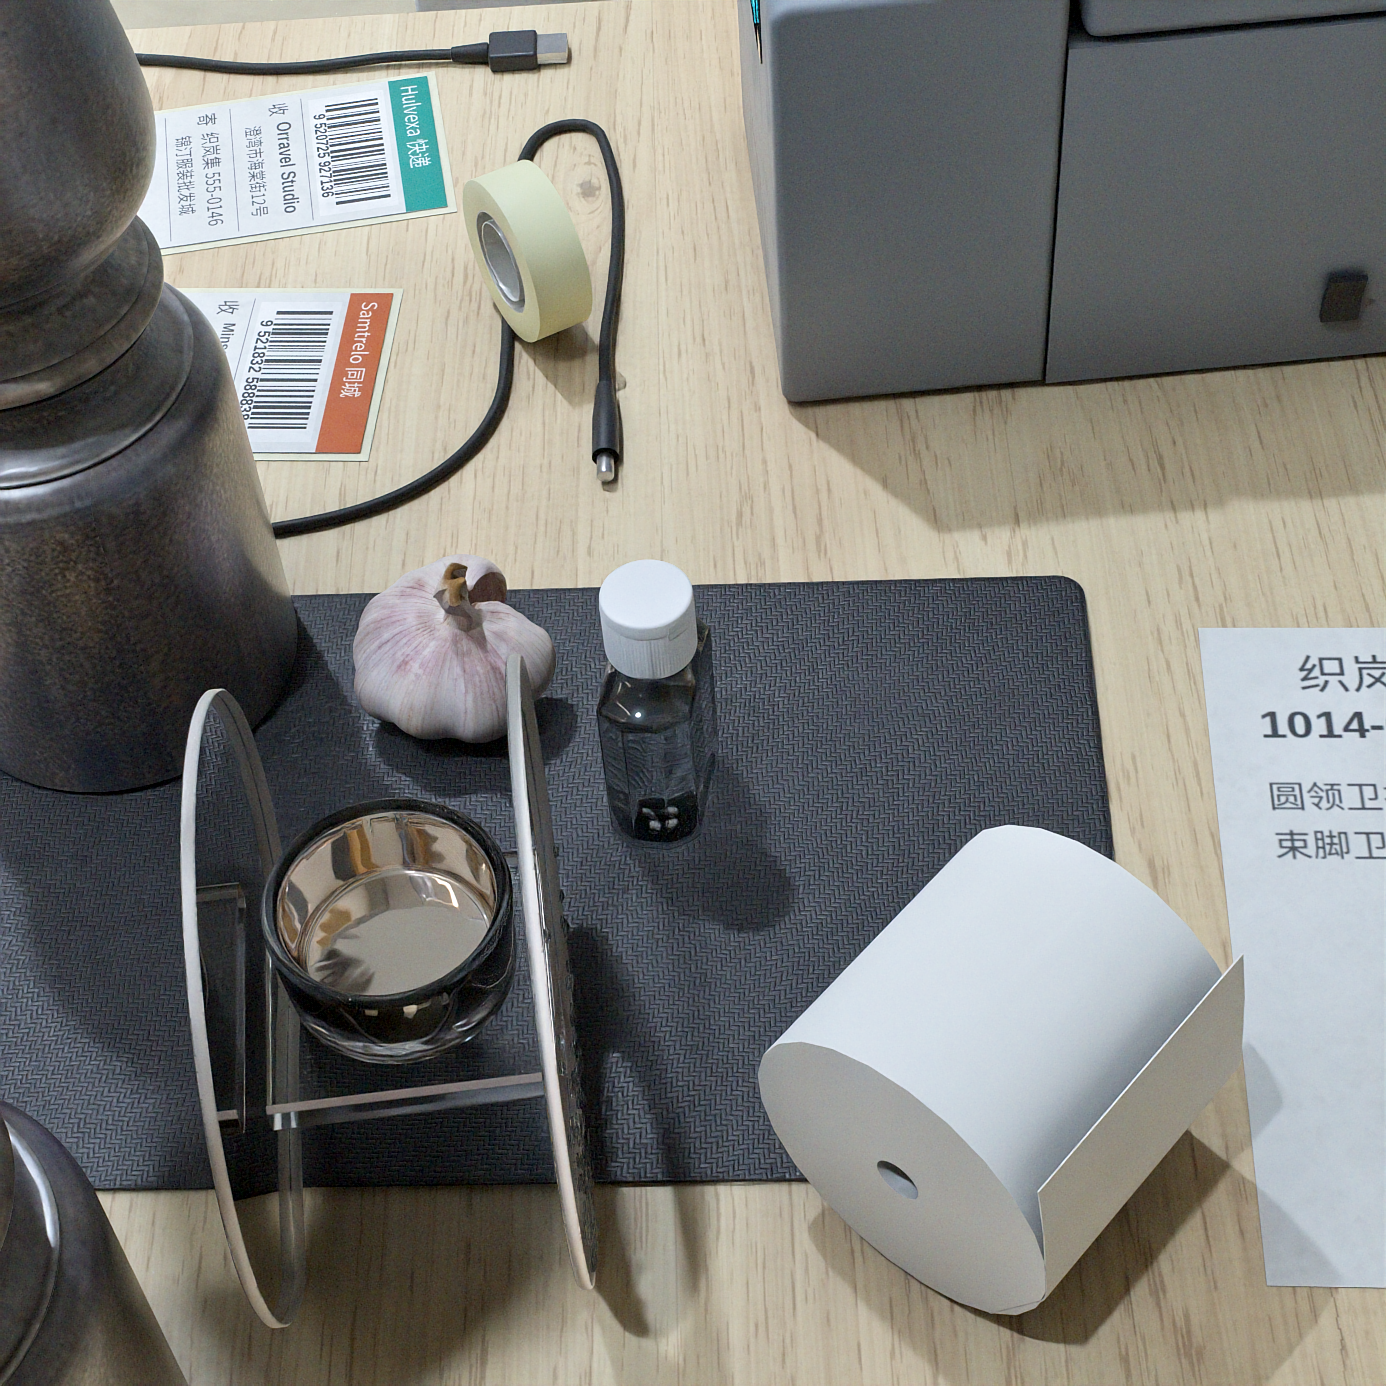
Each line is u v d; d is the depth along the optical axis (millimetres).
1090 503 780
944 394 814
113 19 594
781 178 741
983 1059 558
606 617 648
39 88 566
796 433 806
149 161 609
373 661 711
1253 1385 595
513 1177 639
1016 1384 599
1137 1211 626
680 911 688
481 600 730
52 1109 659
